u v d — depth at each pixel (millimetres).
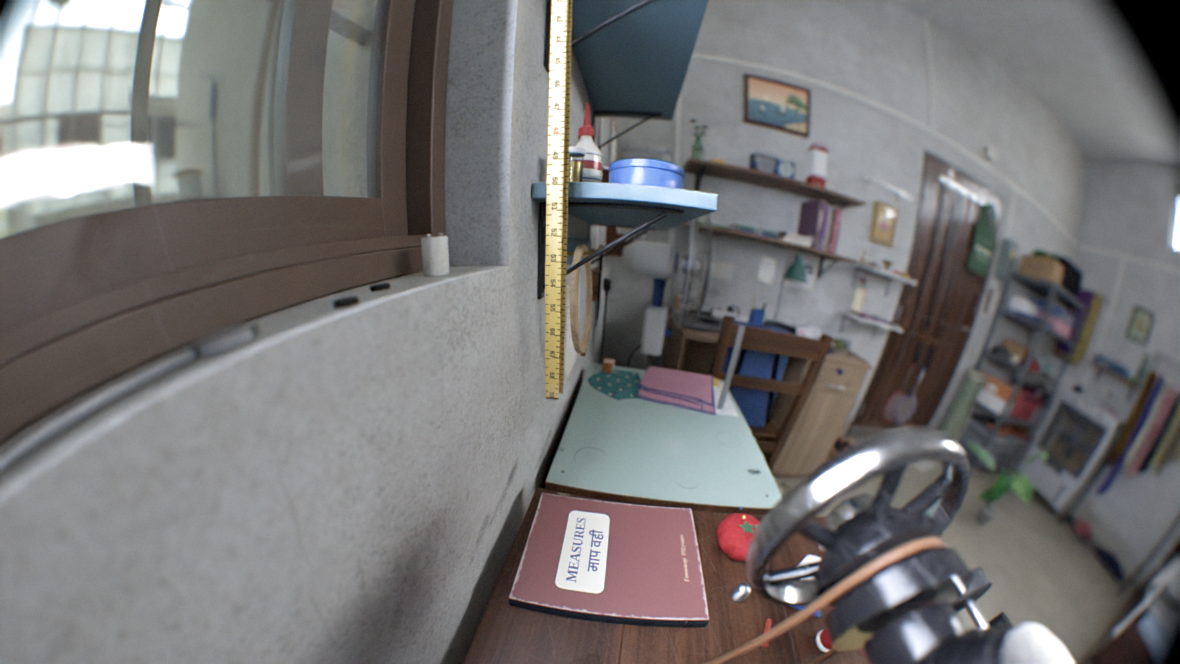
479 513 266
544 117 278
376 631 119
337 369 103
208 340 63
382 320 126
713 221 1374
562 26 169
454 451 211
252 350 67
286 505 79
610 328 1783
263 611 60
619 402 694
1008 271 672
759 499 408
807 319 1437
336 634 91
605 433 583
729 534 281
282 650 62
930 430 64
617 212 390
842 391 1051
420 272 241
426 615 172
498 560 331
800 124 981
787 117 987
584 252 411
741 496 418
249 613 54
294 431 84
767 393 983
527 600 238
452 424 206
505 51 175
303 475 88
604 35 275
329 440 101
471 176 236
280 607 67
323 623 86
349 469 112
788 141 1054
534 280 347
